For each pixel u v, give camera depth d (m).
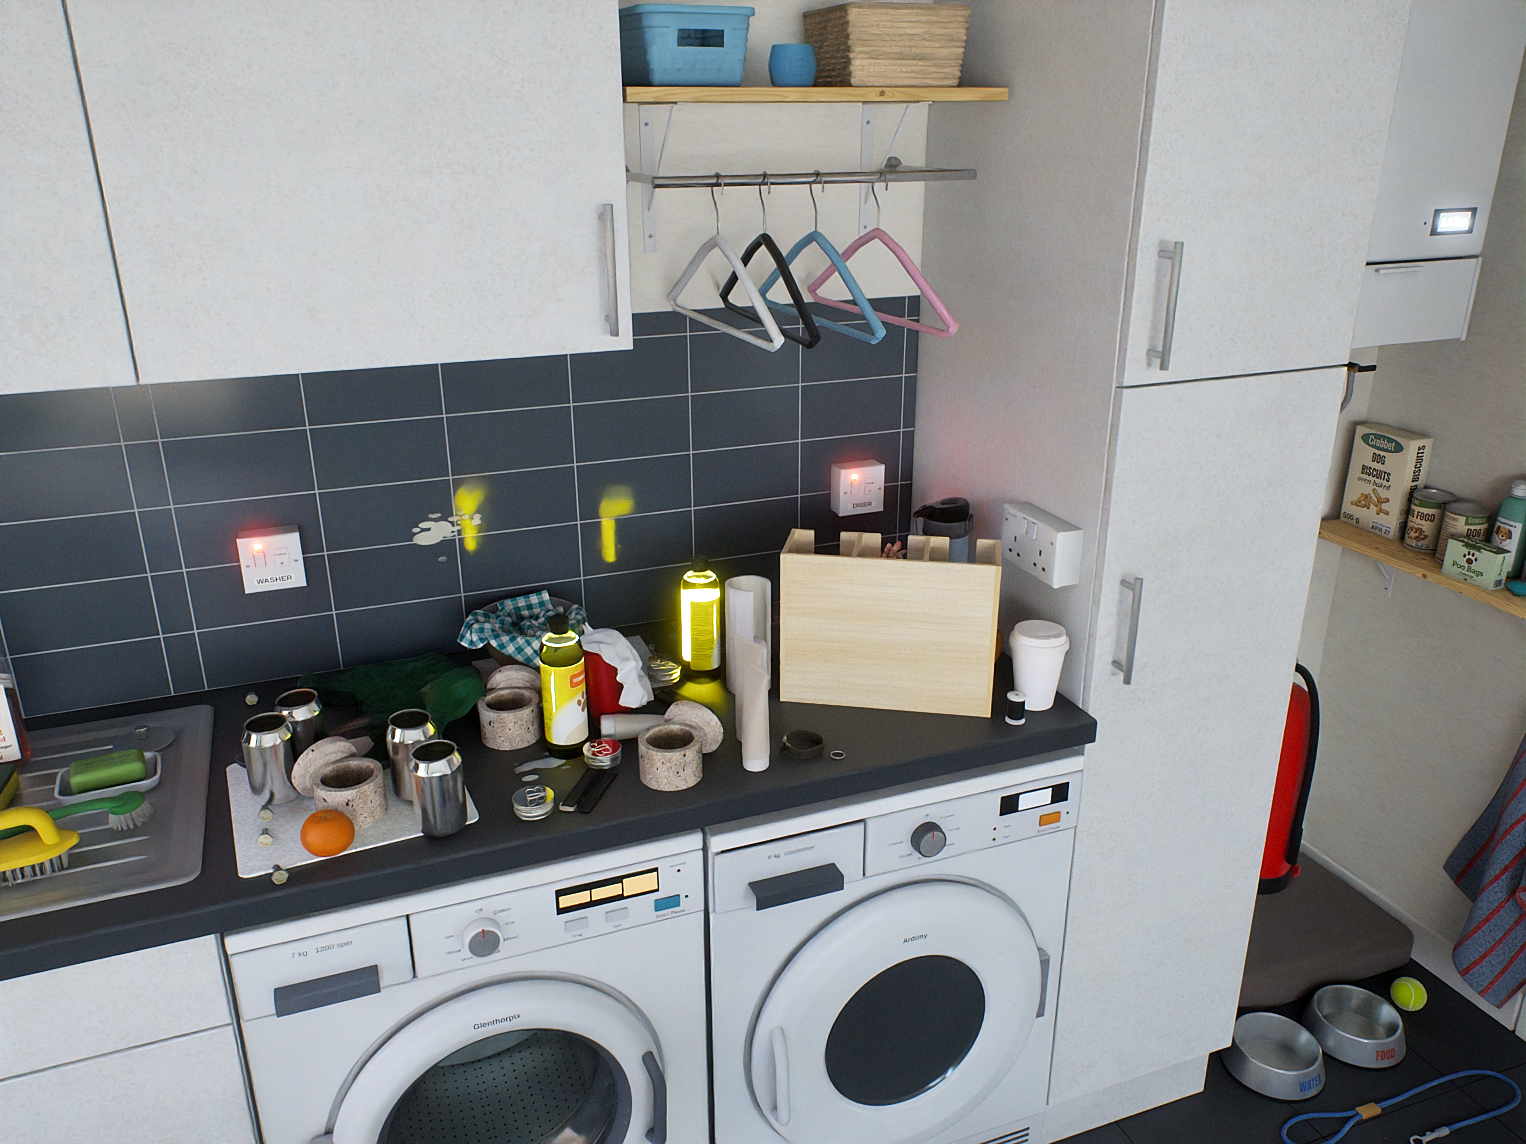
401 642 2.039
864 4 1.731
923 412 2.228
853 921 1.785
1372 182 1.717
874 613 1.822
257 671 1.967
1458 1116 2.327
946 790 1.793
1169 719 1.930
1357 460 2.623
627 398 2.040
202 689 1.944
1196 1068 2.350
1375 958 2.655
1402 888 2.769
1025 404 1.910
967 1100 1.986
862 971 1.804
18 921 1.395
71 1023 1.430
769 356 2.109
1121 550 1.776
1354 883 2.882
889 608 1.814
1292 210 1.682
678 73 1.680
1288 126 1.633
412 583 2.012
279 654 1.971
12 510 1.758
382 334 1.548
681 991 1.765
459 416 1.947
